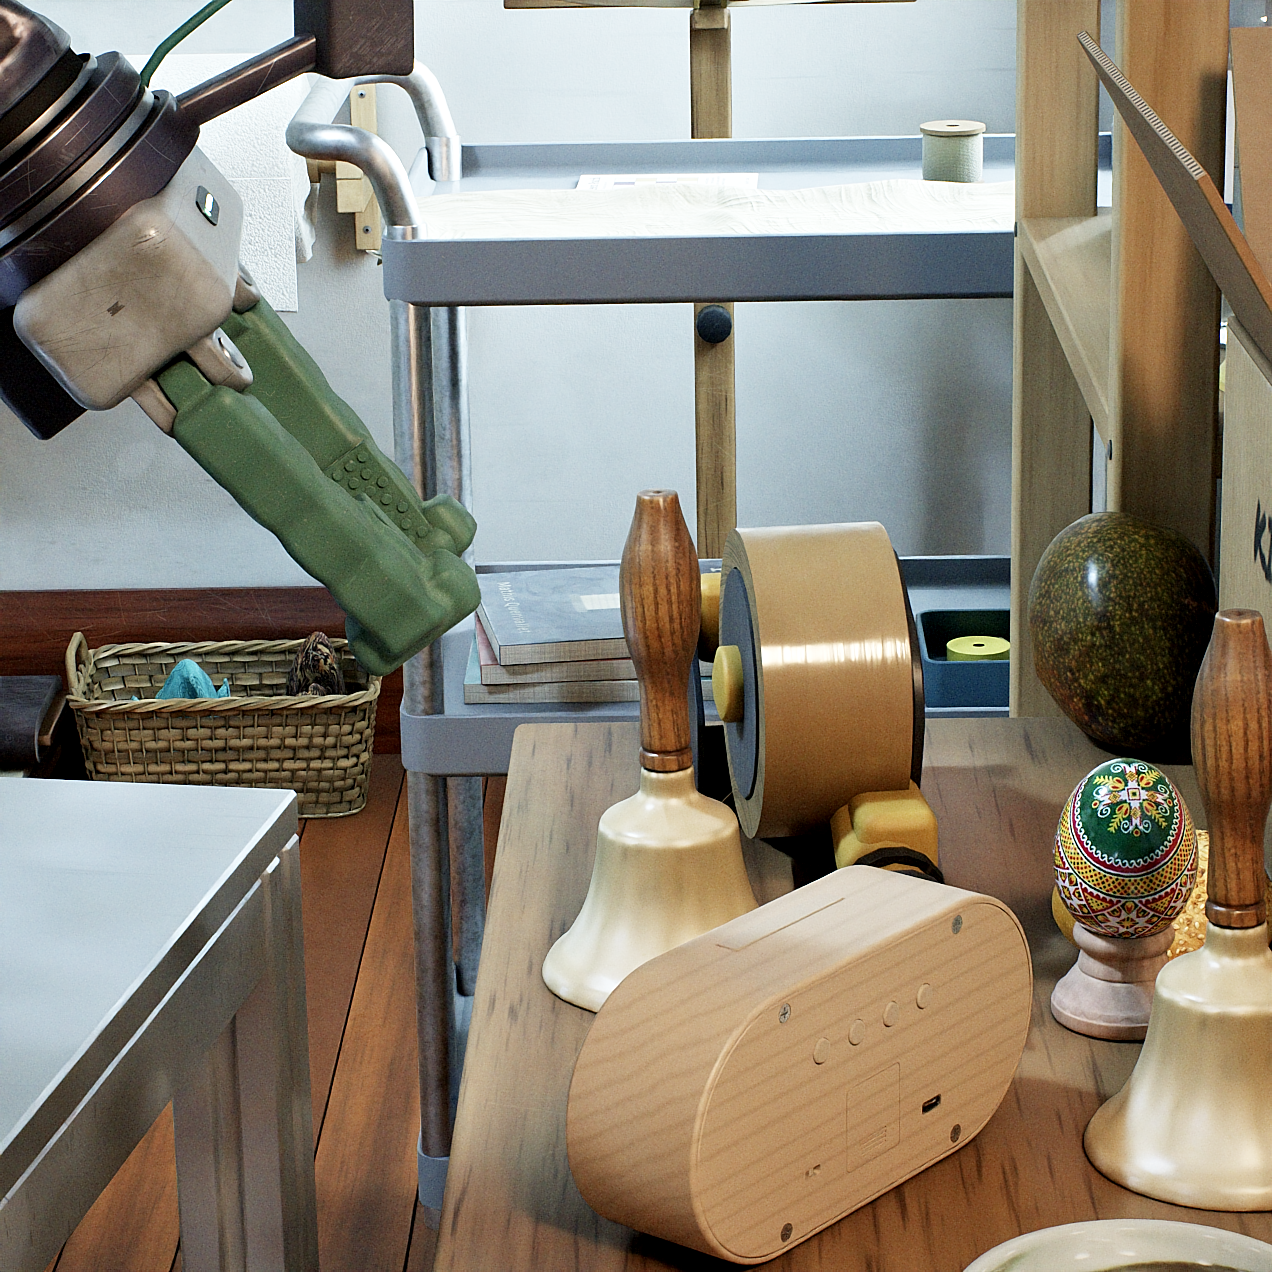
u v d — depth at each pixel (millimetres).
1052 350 1933
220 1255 1340
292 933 1326
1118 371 1459
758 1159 994
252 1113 1321
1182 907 1145
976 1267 952
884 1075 1035
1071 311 1692
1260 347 1277
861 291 2255
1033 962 1211
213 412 907
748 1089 985
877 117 3584
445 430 2625
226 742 3545
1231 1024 1036
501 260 2254
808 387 3662
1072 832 1139
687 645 1169
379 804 3615
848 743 1215
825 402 3666
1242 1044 1037
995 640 2477
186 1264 1343
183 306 900
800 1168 1010
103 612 3729
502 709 2421
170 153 911
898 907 1047
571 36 3567
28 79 899
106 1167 1136
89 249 899
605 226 2391
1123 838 1130
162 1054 1188
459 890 2725
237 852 1264
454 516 988
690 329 3648
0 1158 1038
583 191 2448
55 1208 1091
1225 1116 1039
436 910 2379
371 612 944
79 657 3737
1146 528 1413
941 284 2253
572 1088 995
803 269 2252
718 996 991
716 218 2389
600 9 3559
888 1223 1031
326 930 3297
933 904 1049
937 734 1436
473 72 3579
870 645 1212
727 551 1275
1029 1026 1161
